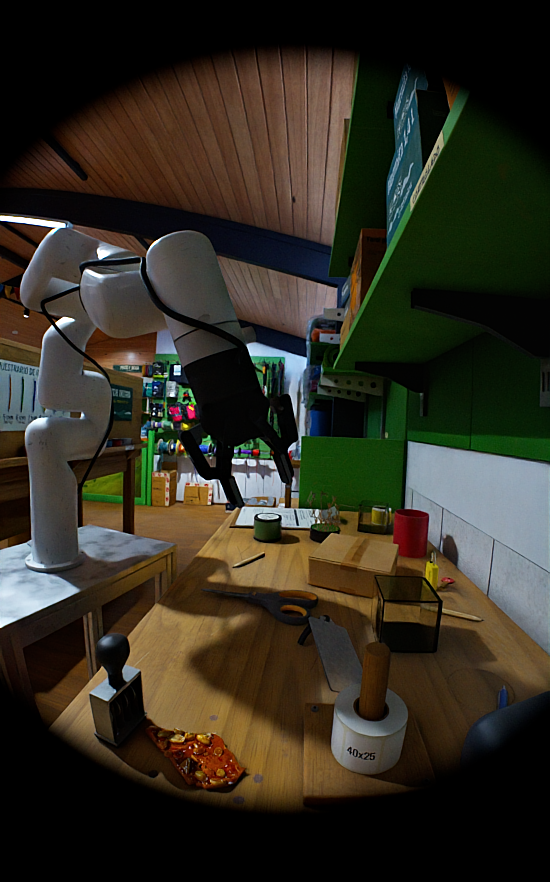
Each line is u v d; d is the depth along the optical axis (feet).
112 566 2.248
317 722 0.950
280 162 4.641
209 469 1.174
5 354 4.233
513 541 1.766
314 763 0.796
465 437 2.385
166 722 0.960
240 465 15.143
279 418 1.355
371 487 3.885
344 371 4.567
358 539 2.361
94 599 1.970
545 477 1.540
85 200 6.958
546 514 1.511
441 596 1.893
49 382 2.067
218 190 5.779
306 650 1.397
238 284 10.509
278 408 1.307
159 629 1.482
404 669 1.270
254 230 6.725
